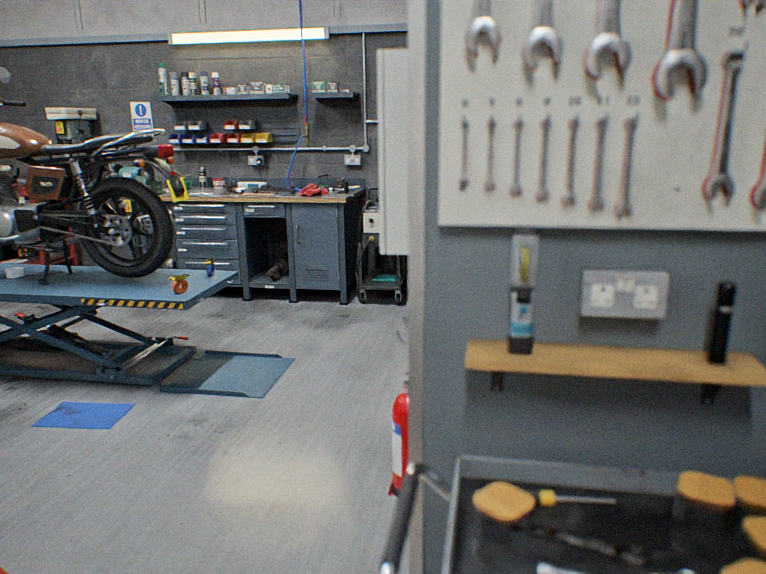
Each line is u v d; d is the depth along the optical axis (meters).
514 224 1.105
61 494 2.463
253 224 5.312
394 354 3.919
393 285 4.945
